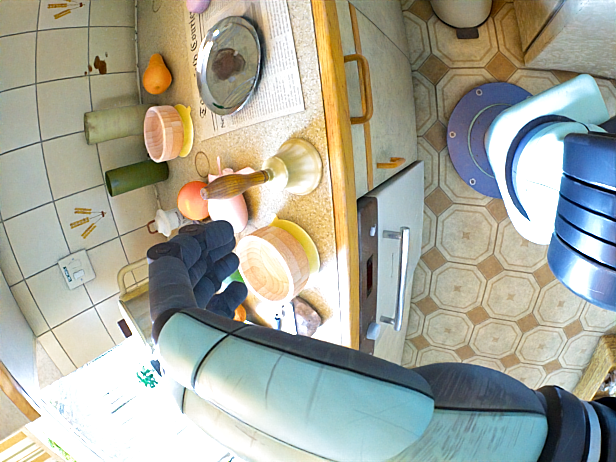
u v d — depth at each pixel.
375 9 0.496
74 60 0.394
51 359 0.404
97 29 0.414
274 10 0.281
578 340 0.756
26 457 0.245
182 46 0.417
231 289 0.151
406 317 1.151
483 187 0.899
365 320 0.522
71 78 0.404
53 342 0.416
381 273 0.586
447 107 0.914
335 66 0.281
